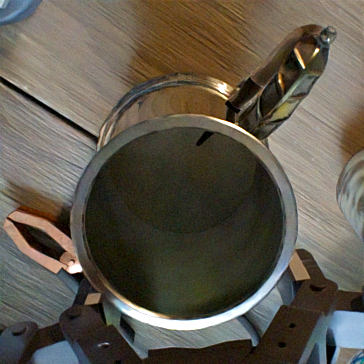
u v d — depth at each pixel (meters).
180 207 0.282
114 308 0.187
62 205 0.295
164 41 0.268
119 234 0.230
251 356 0.118
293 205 0.165
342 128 0.280
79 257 0.171
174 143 0.272
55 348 0.156
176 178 0.278
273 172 0.162
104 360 0.128
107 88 0.275
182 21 0.265
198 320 0.177
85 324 0.155
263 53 0.269
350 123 0.279
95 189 0.200
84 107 0.278
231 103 0.241
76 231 0.169
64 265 0.291
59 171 0.289
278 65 0.207
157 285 0.203
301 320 0.133
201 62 0.271
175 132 0.271
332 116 0.278
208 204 0.282
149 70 0.273
